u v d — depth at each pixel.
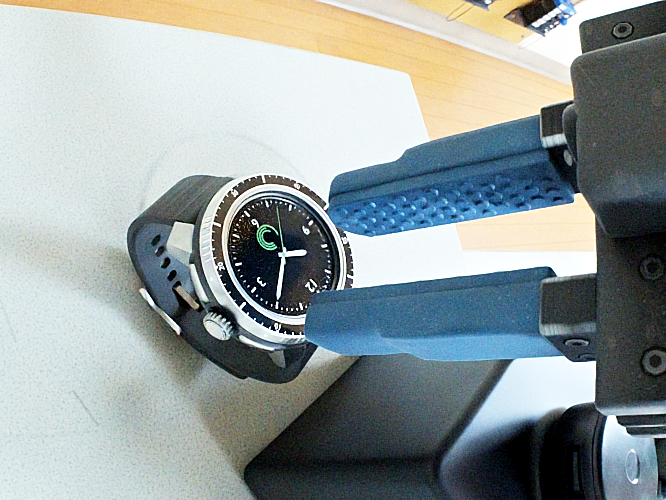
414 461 0.132
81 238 0.187
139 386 0.183
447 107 1.940
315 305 0.131
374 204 0.137
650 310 0.077
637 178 0.069
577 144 0.077
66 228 0.184
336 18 1.731
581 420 0.141
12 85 0.186
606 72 0.077
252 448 0.201
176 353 0.195
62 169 0.189
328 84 0.286
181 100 0.229
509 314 0.100
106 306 0.185
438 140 0.128
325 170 0.266
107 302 0.186
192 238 0.146
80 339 0.176
